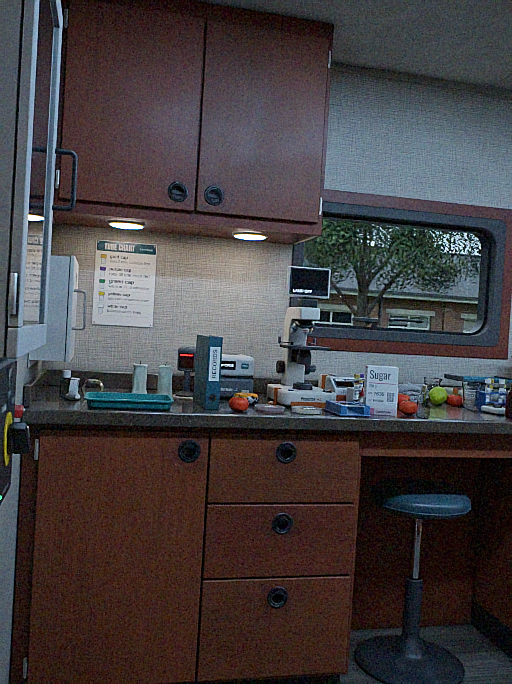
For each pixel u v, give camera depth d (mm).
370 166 2615
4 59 711
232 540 1938
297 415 1951
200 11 2133
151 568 1887
